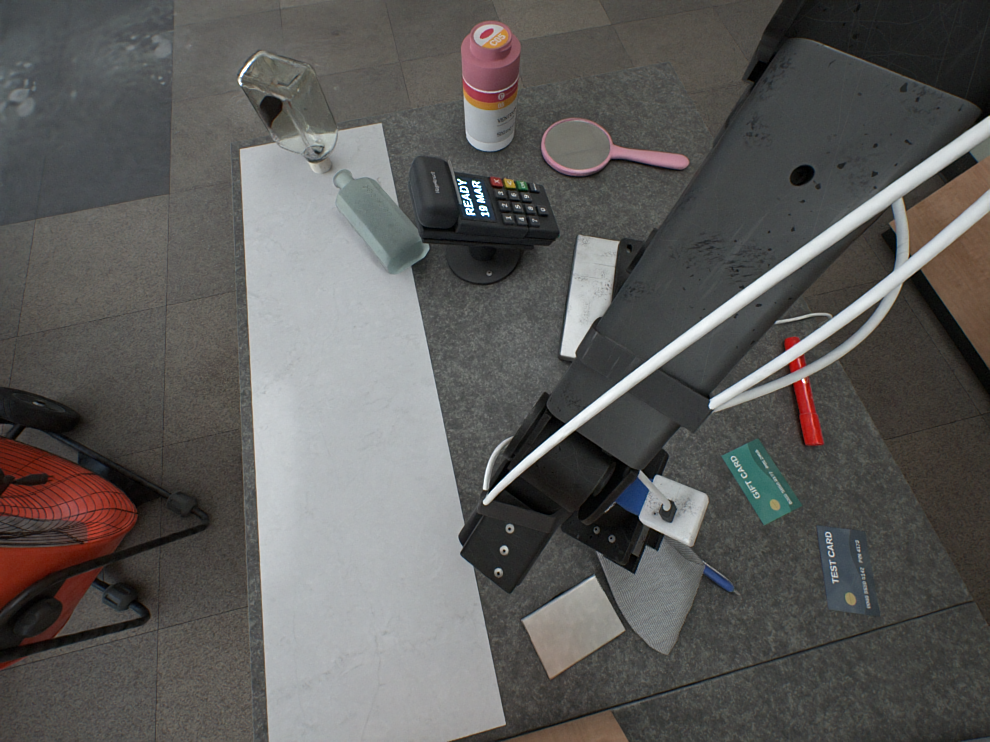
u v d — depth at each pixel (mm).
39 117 1689
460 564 449
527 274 571
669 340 176
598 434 200
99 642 1062
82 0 1940
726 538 455
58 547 720
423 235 451
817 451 485
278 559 452
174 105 1703
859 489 471
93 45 1833
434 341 538
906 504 465
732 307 119
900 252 195
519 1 1900
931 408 1241
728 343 167
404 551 454
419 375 522
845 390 510
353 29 1848
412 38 1824
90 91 1736
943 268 1245
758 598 435
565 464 215
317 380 521
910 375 1276
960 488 1163
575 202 611
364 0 1916
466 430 499
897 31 124
